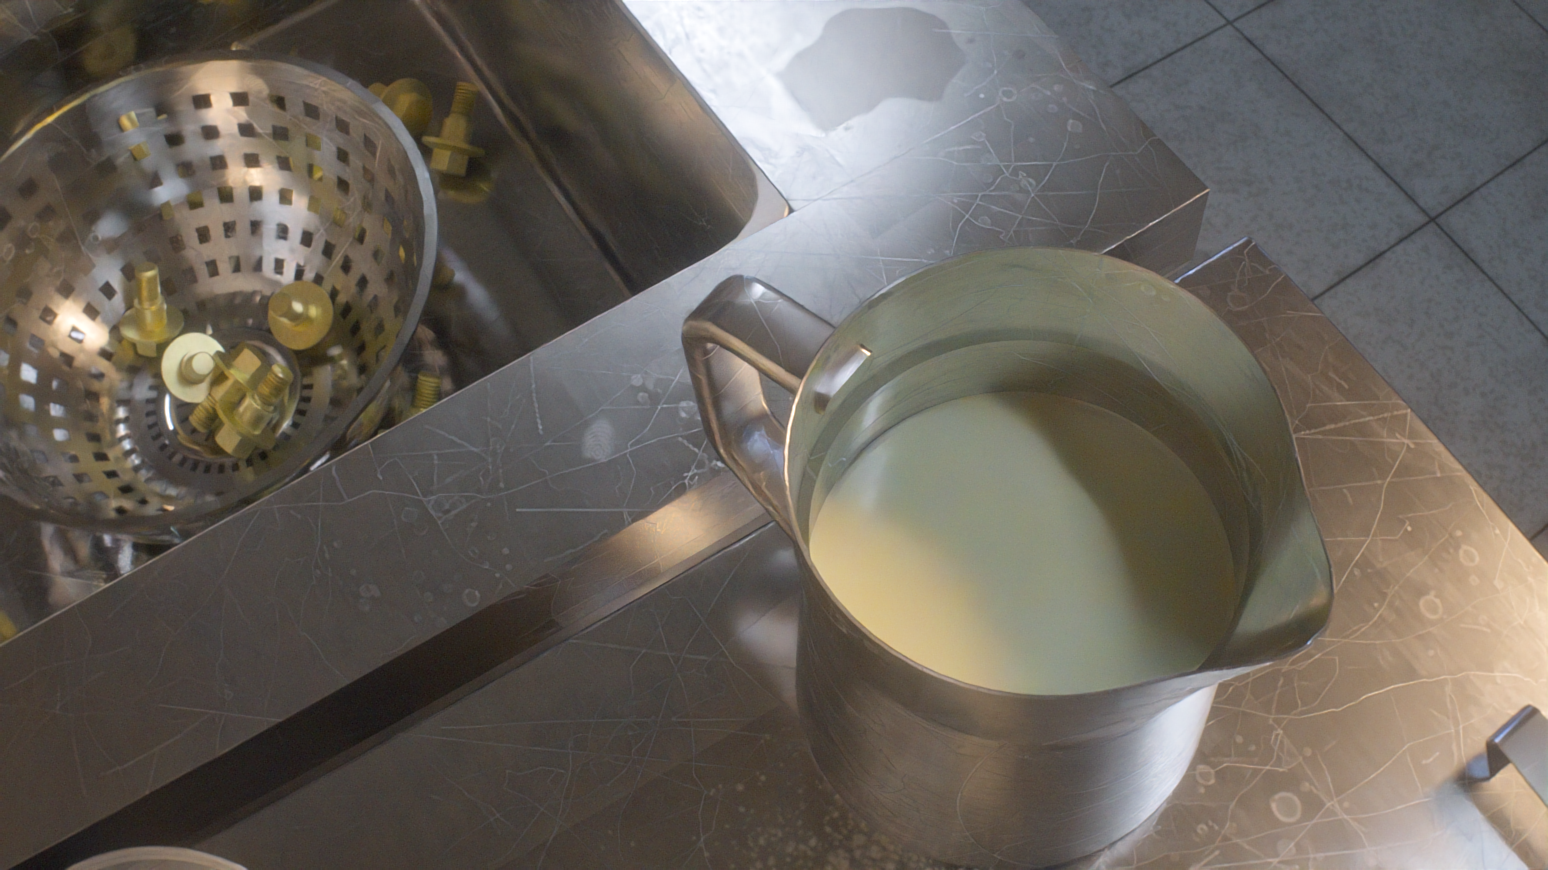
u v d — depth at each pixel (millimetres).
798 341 408
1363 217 1576
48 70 880
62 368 804
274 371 782
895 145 588
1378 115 1646
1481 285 1528
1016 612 418
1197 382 413
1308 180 1602
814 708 439
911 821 430
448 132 878
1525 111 1647
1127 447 443
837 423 416
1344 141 1628
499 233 871
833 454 421
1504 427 1442
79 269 867
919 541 430
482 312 844
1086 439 445
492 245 867
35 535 777
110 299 855
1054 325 427
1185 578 421
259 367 797
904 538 430
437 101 923
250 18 944
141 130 817
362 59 943
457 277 856
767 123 595
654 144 682
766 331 409
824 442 412
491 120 914
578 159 815
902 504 436
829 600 358
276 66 801
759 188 580
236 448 781
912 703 365
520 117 888
